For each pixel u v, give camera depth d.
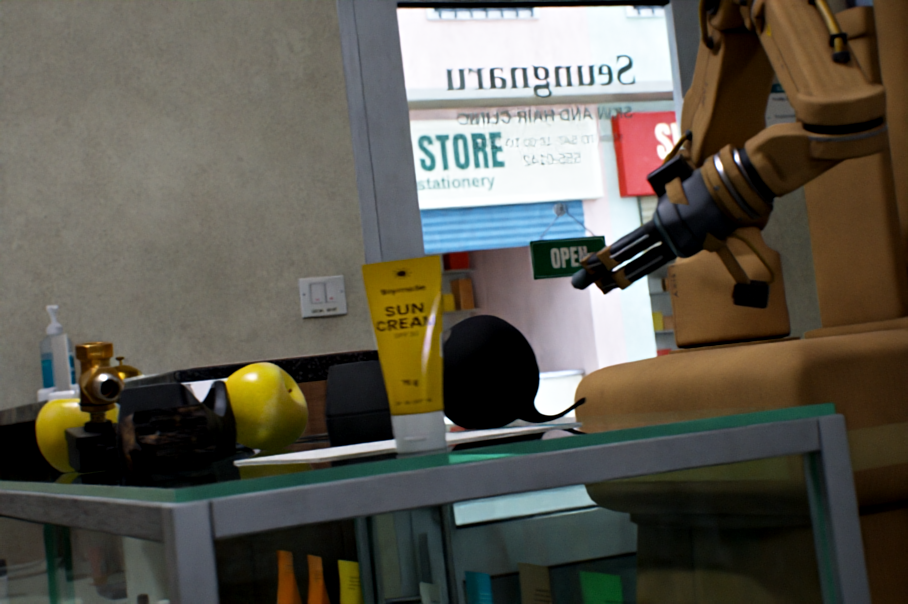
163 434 1.132
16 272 3.420
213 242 3.600
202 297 3.577
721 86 1.355
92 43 3.536
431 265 0.975
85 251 3.483
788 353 1.277
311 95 3.731
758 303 1.198
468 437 1.080
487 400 1.192
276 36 3.711
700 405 1.338
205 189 3.605
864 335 1.345
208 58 3.639
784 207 4.243
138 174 3.547
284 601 1.677
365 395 1.250
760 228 1.467
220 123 3.635
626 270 1.200
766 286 1.196
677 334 1.463
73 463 1.373
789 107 4.276
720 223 1.173
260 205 3.654
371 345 3.730
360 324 3.724
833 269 1.595
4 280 3.409
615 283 1.212
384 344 0.970
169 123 3.587
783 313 1.441
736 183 1.157
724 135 1.398
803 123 1.152
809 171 1.152
